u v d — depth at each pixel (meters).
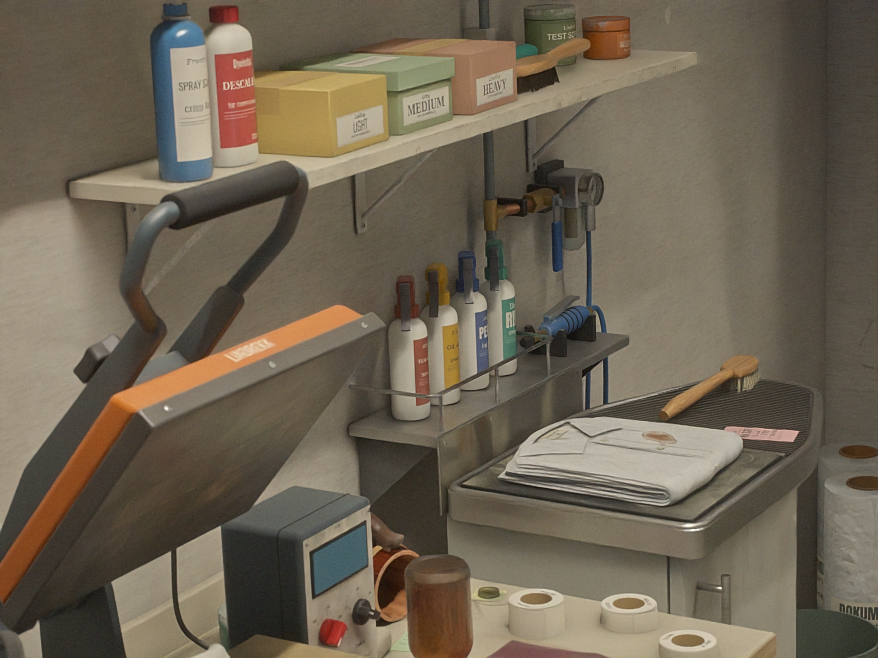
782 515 2.960
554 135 3.201
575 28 3.084
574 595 2.781
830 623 3.982
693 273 3.775
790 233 4.134
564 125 3.189
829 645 3.991
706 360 3.858
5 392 2.308
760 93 3.947
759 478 2.801
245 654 2.224
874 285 4.266
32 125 2.304
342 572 2.342
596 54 3.122
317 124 2.427
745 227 3.948
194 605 2.601
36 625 2.388
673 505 2.712
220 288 2.033
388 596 2.684
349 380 2.876
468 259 2.936
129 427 1.819
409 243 2.970
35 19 2.292
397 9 2.887
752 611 2.902
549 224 3.308
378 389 2.841
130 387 1.977
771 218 4.048
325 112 2.418
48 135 2.326
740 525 2.746
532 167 3.232
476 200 3.114
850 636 3.963
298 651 2.226
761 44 3.929
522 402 2.987
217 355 1.945
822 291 4.306
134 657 2.512
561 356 3.154
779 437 2.961
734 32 3.823
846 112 4.213
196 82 2.294
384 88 2.513
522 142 3.212
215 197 1.891
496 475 2.852
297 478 2.794
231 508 2.182
